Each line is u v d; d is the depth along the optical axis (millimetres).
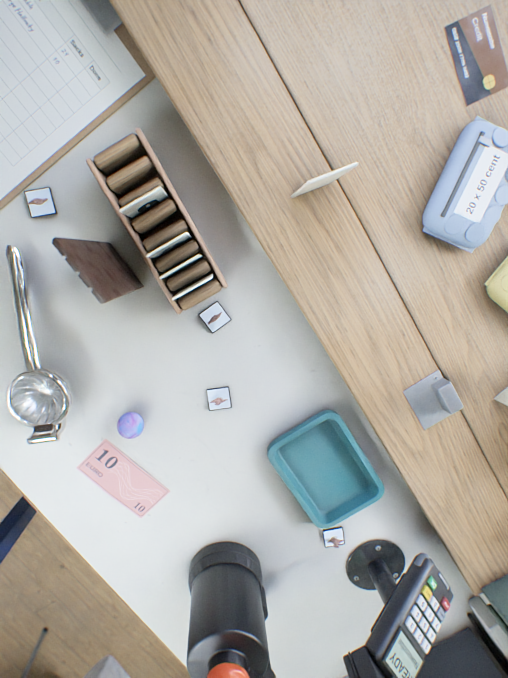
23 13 406
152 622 611
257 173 420
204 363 512
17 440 526
